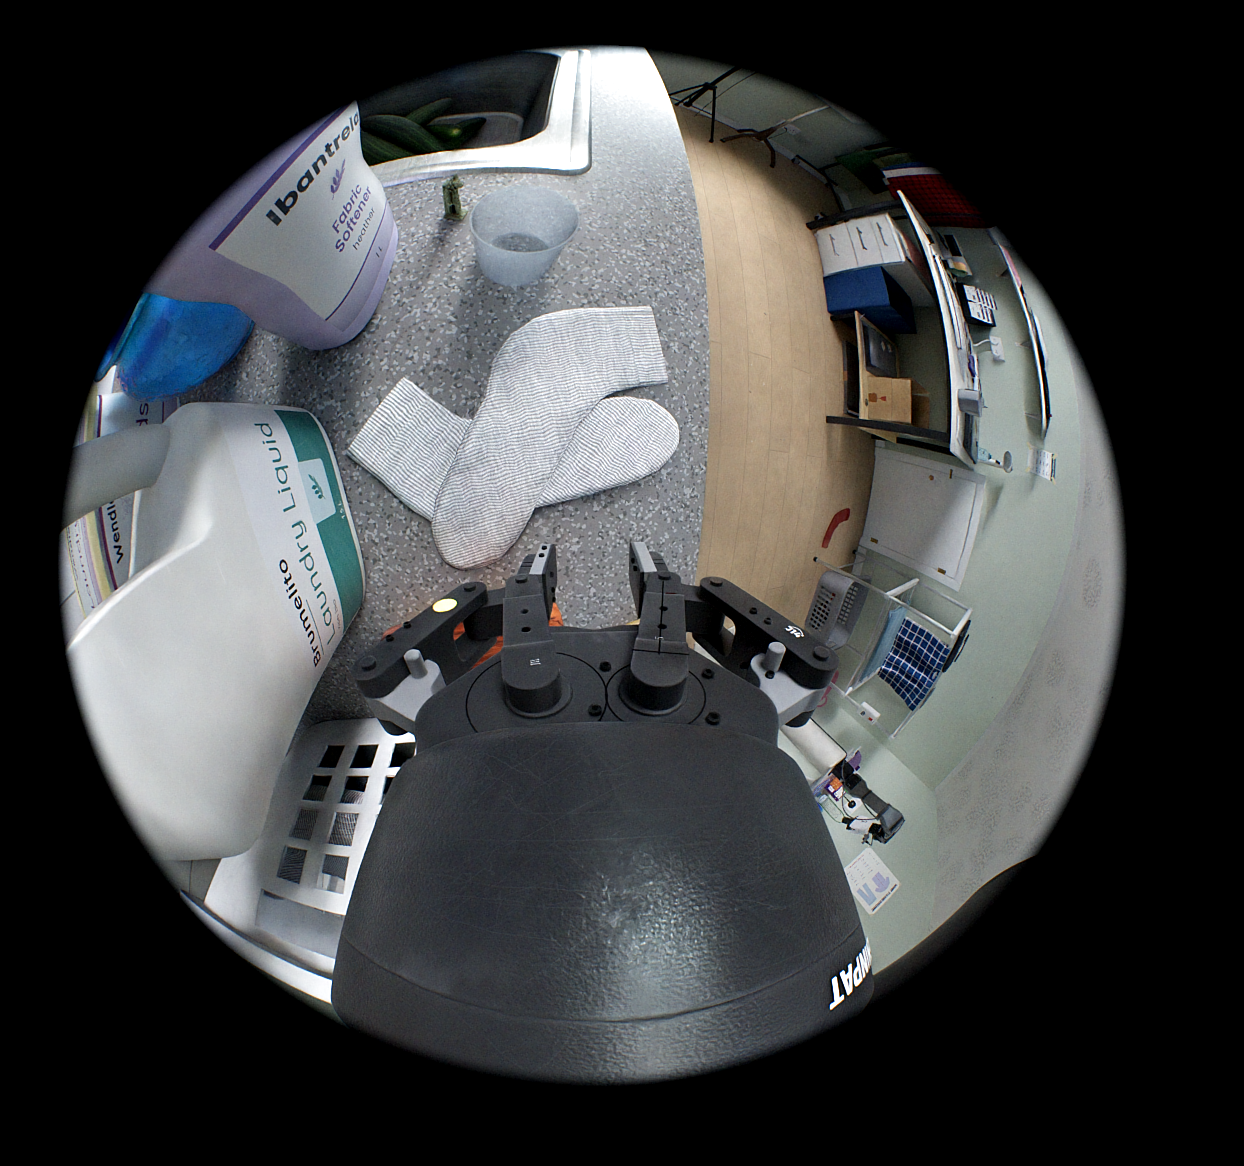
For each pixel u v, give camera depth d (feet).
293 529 0.333
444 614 0.316
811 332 3.646
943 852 1.582
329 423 0.468
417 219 0.325
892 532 5.041
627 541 0.769
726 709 0.202
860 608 5.591
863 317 3.084
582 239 0.453
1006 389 1.533
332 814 0.388
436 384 0.516
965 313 1.463
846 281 2.828
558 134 0.250
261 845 0.219
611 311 0.539
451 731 0.187
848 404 4.288
